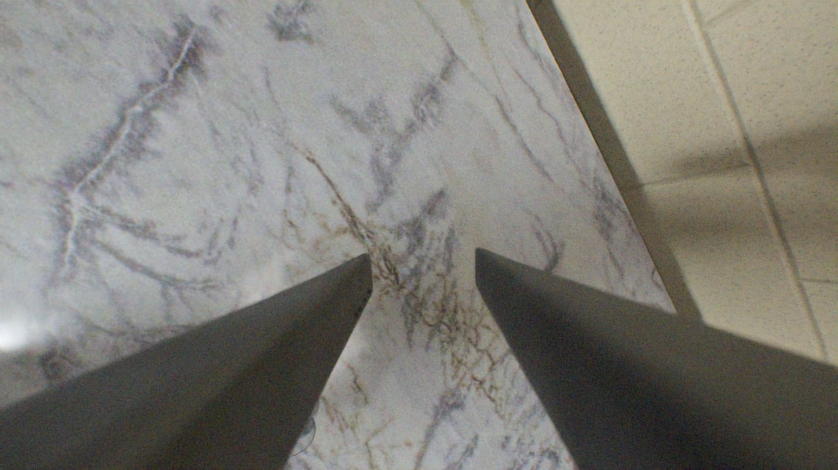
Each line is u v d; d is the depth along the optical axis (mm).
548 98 399
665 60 382
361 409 359
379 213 353
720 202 422
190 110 303
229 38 308
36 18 269
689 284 546
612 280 438
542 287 59
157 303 304
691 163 426
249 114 316
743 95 337
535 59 392
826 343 405
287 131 325
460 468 393
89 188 286
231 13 307
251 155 318
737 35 313
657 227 536
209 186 310
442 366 381
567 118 407
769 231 390
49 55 273
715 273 490
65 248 283
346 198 343
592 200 423
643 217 549
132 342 300
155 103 295
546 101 399
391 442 369
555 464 429
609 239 433
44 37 272
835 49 264
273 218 326
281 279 331
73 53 277
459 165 374
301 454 344
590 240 425
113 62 285
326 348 65
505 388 404
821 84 283
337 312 75
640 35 389
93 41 281
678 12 343
